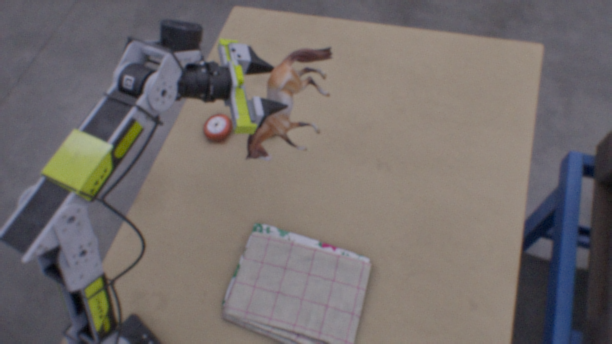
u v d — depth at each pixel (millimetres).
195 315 872
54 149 2242
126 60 604
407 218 901
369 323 818
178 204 994
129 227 985
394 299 831
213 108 1107
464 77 1041
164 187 1020
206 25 2502
